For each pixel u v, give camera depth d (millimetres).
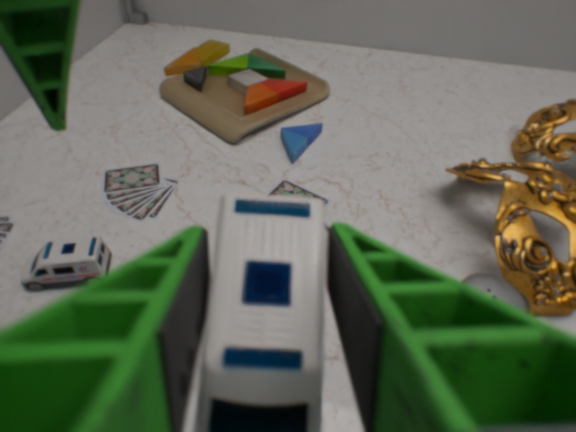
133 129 518
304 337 89
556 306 333
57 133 508
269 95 528
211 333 88
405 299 69
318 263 96
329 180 460
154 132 515
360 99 587
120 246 385
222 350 87
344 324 86
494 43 663
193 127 525
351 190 450
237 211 99
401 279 83
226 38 720
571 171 485
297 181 458
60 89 133
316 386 88
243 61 601
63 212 413
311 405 89
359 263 79
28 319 59
